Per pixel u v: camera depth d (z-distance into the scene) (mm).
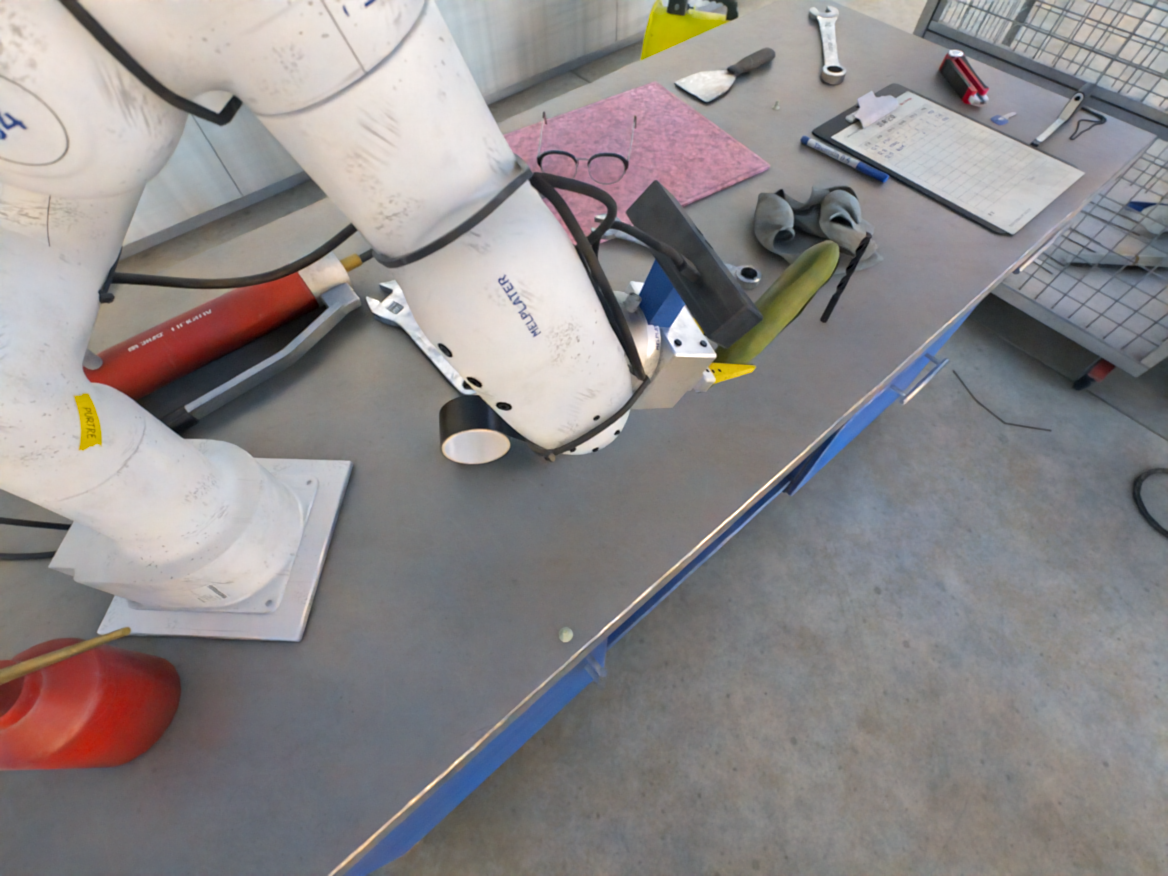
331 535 499
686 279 337
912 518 1422
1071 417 1586
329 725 422
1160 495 1457
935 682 1218
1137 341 1488
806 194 765
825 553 1372
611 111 866
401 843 825
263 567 451
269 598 459
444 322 227
